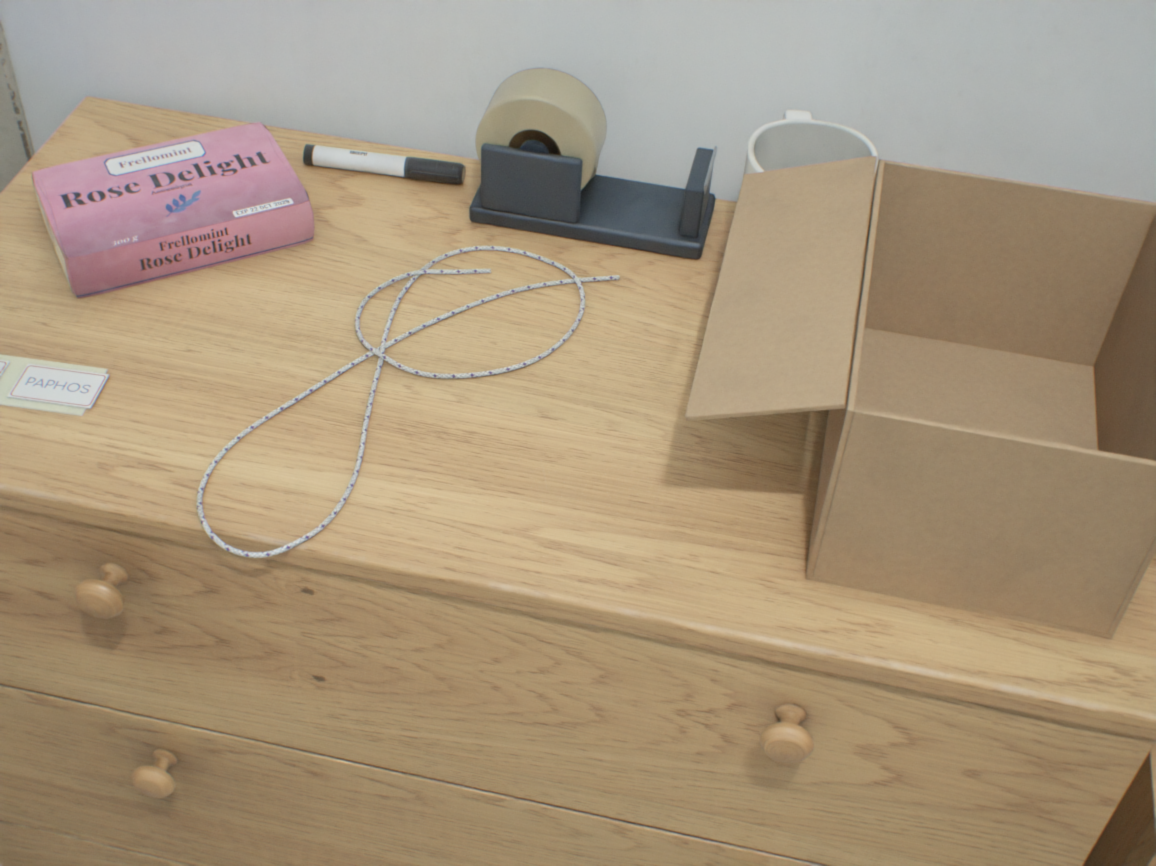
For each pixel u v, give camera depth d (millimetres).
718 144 1200
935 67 1111
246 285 1109
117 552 983
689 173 1226
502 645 960
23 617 1066
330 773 1125
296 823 1193
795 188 996
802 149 1102
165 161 1152
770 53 1133
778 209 983
